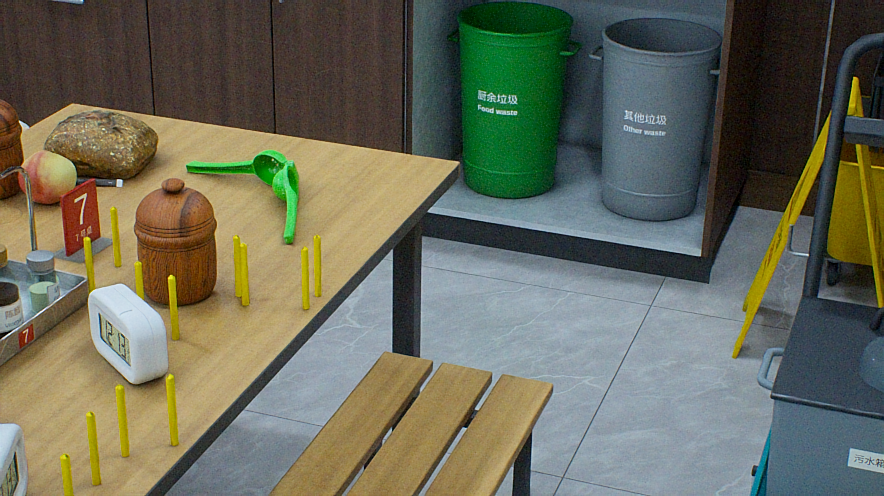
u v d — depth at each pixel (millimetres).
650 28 3898
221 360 1888
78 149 2382
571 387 3319
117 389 1649
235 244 2013
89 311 1883
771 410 3247
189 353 1903
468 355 3440
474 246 3972
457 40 3898
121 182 2384
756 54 3967
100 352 1886
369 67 3787
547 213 3885
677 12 4076
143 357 1799
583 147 4314
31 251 2163
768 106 4119
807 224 4143
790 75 4064
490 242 3963
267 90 3915
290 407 3220
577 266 3874
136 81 4042
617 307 3671
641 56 3651
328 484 2189
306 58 3838
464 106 3932
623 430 3162
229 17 3867
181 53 3959
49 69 4123
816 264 2445
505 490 2954
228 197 2354
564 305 3675
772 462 2165
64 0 3964
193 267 1992
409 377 2473
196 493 2925
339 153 2531
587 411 3228
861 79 4003
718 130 3563
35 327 1915
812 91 4061
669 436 3144
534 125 3874
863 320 2317
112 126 2412
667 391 3311
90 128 2393
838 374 2164
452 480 2205
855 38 3966
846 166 3583
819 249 2441
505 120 3856
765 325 3601
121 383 1833
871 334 2276
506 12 4012
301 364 3388
